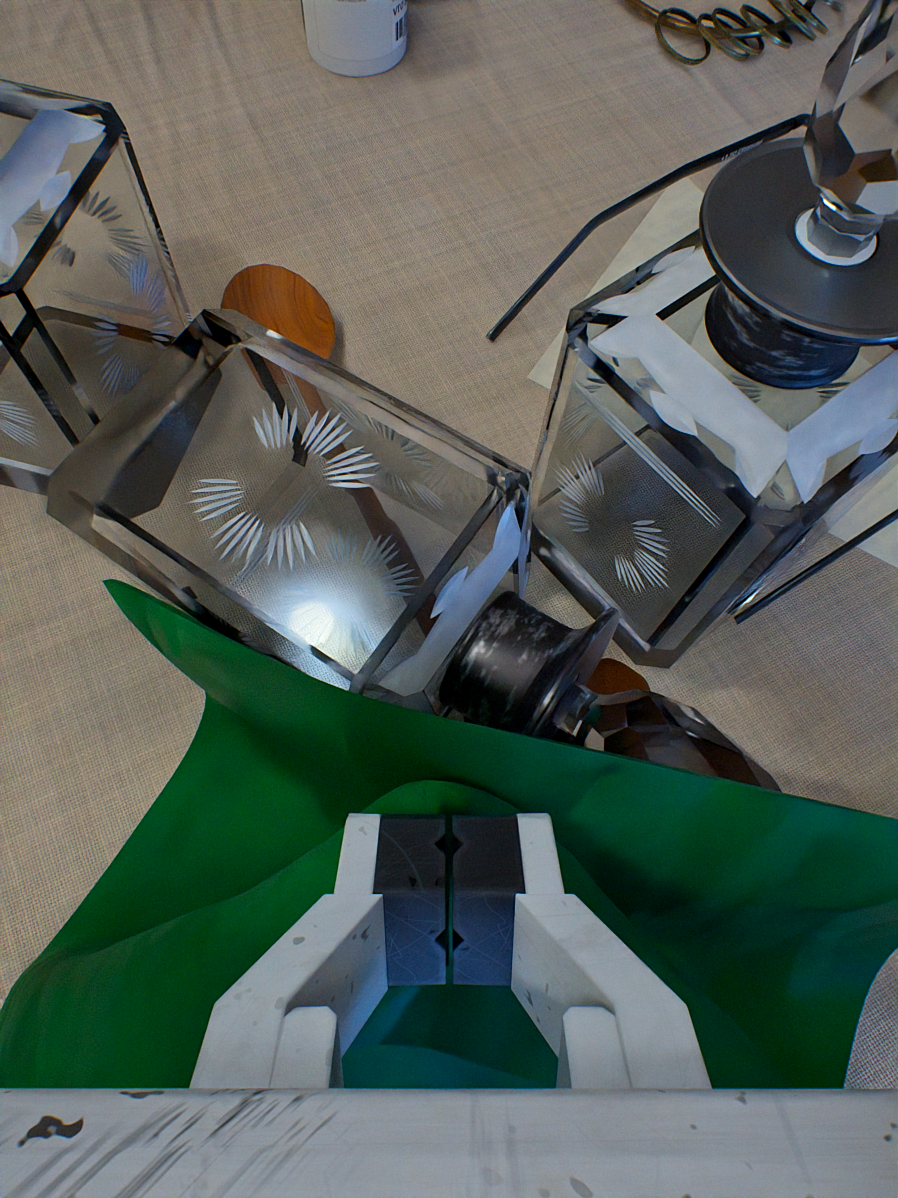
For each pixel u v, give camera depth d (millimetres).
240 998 86
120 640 225
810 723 223
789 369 147
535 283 267
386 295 283
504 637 167
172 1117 68
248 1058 80
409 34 345
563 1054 83
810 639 234
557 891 101
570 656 155
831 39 356
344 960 96
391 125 320
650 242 299
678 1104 69
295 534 160
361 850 108
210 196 300
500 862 106
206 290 280
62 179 175
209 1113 68
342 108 323
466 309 282
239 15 346
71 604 229
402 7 318
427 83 332
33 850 201
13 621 227
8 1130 67
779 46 352
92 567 234
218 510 164
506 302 284
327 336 265
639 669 228
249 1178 63
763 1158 64
